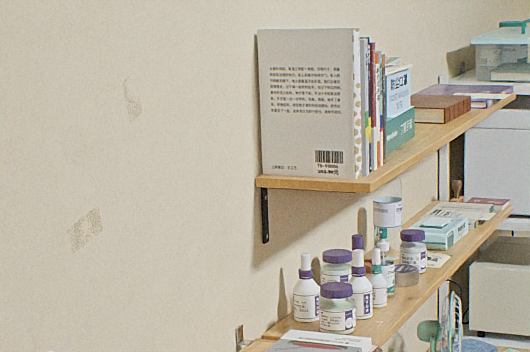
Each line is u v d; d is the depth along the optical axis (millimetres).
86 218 1619
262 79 2092
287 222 2279
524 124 3138
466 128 2608
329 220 2490
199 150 1915
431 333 2827
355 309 2248
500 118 3160
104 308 1679
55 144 1537
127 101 1696
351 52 2013
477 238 2802
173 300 1870
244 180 2084
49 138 1524
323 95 2053
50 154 1528
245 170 2084
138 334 1775
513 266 3286
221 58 1965
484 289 3305
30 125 1483
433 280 2486
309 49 2042
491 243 3531
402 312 2289
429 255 2620
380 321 2242
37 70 1489
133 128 1717
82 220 1610
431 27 3083
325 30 2021
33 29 1475
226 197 2021
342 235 2571
